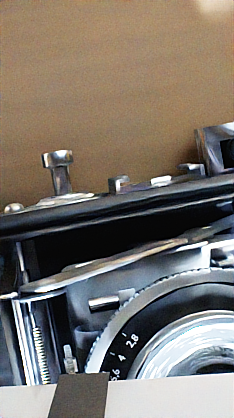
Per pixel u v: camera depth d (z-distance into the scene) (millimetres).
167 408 91
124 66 225
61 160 206
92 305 172
